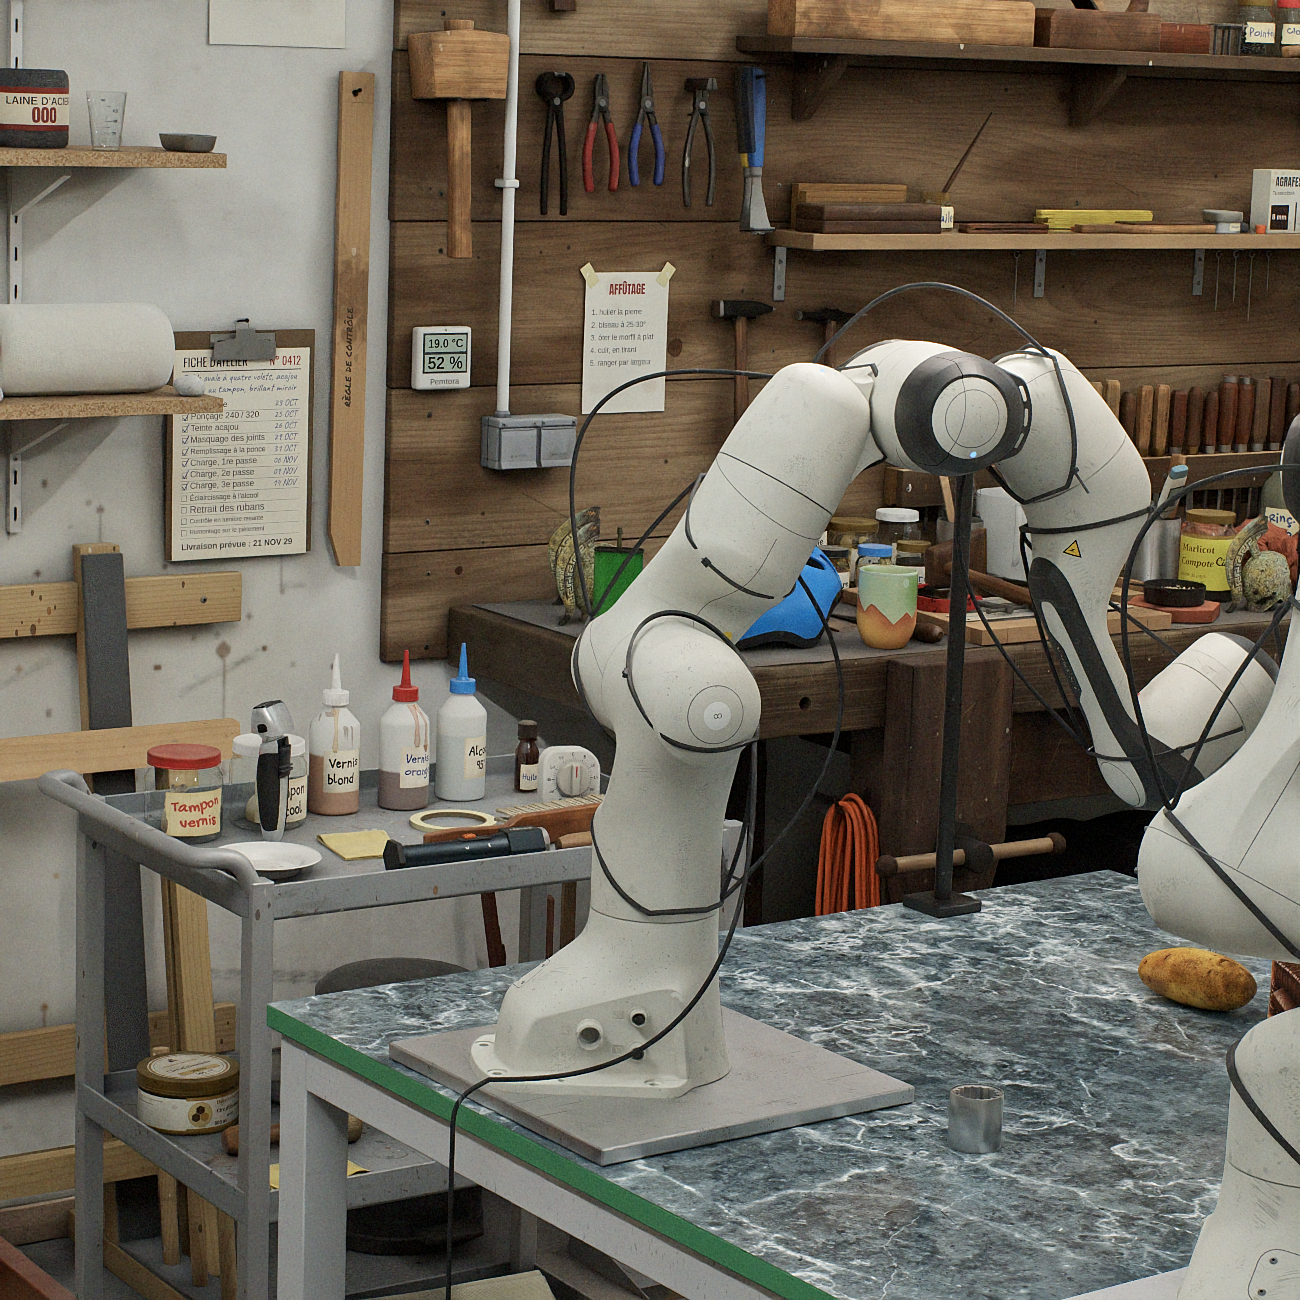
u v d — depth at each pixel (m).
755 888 5.043
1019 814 5.516
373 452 4.704
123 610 4.454
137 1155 4.417
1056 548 2.810
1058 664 4.676
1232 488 5.568
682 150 4.885
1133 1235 2.480
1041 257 5.304
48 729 4.493
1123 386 5.455
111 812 3.533
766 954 3.221
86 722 4.446
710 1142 2.650
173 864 3.549
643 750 2.670
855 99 5.047
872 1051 2.918
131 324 4.269
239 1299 3.489
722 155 4.927
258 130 4.516
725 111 4.917
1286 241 5.434
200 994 4.469
